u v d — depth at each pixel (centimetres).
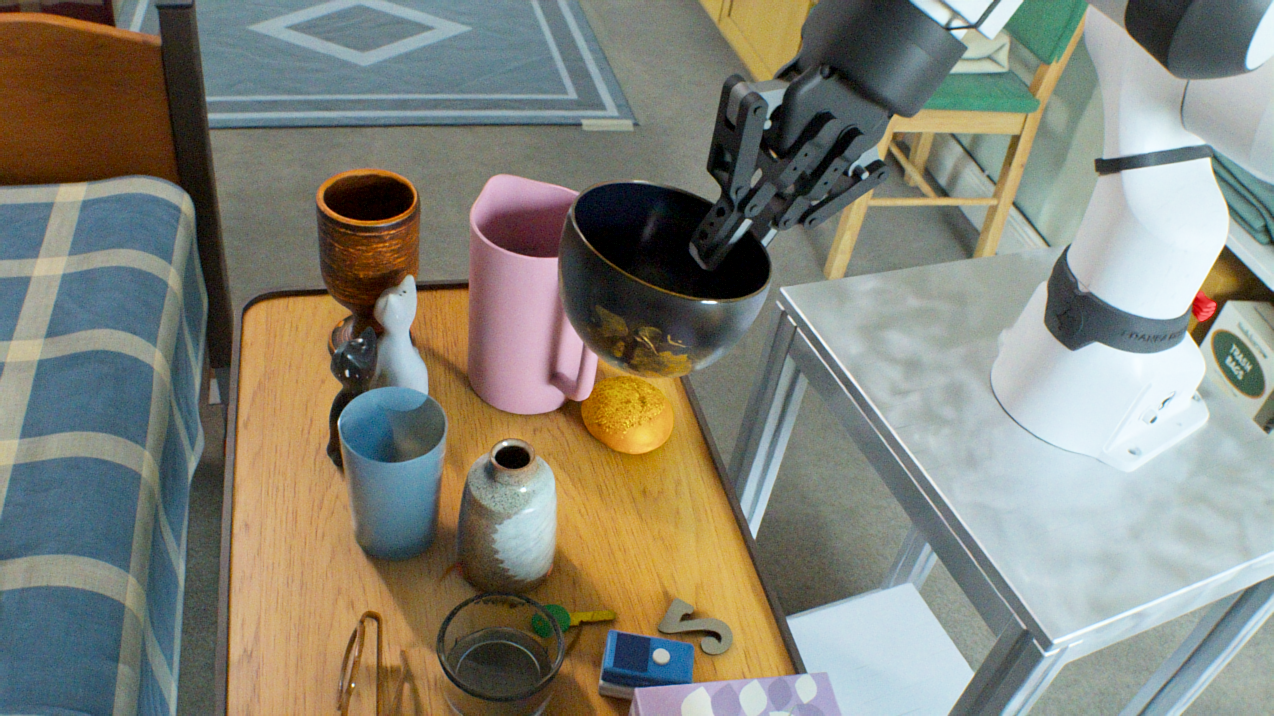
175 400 115.0
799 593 168.7
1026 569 77.4
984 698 81.8
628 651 65.4
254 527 72.6
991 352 97.5
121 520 91.6
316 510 74.6
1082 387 85.6
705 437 85.0
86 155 131.4
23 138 127.5
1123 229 77.8
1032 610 74.5
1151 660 166.7
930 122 215.1
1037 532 80.5
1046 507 82.7
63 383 101.5
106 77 125.2
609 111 283.4
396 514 75.3
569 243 51.0
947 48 48.6
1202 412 93.7
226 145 247.3
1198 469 88.8
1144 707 108.4
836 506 184.5
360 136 257.9
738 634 71.4
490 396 84.0
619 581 73.5
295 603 68.4
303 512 74.3
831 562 174.6
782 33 278.6
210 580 155.2
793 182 55.6
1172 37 47.4
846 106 52.2
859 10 48.4
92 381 101.8
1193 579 78.7
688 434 85.7
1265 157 66.8
